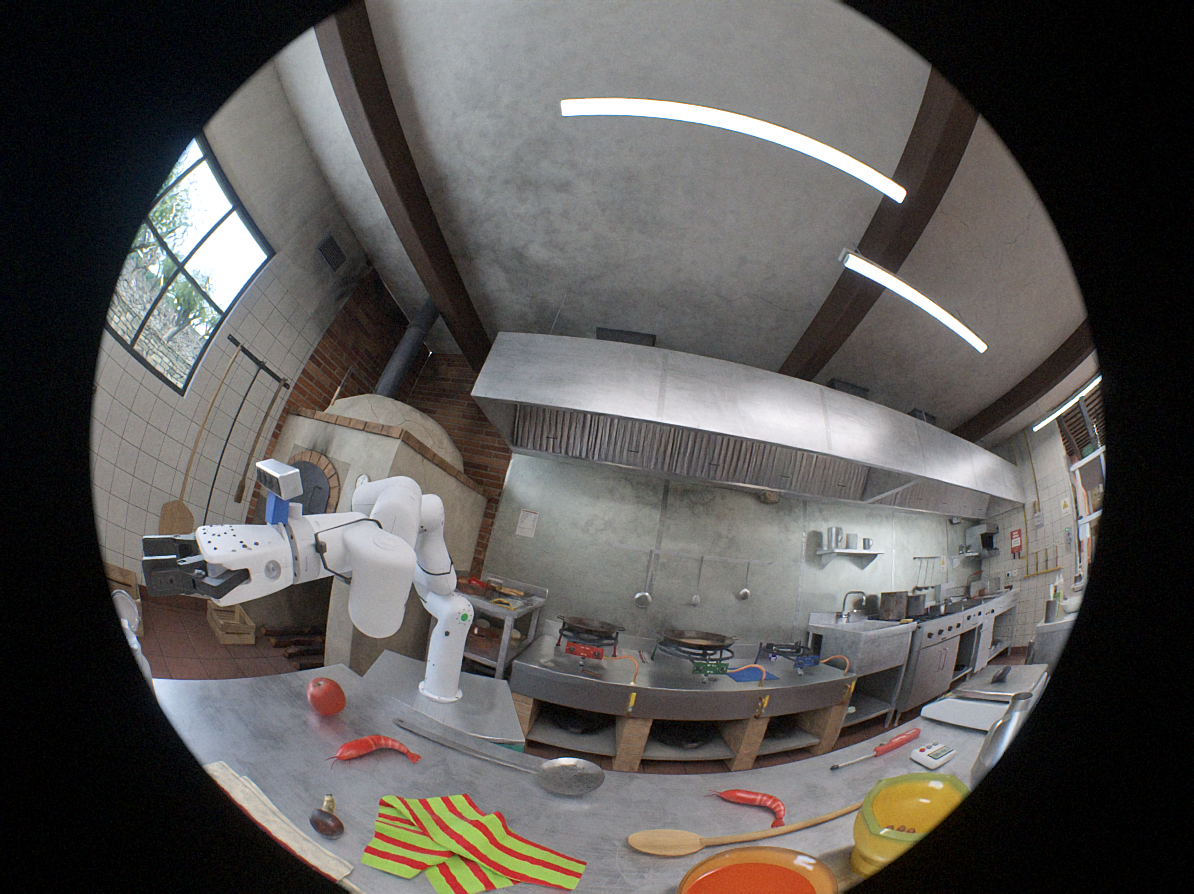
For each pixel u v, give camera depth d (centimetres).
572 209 143.9
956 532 194.9
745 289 171.4
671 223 141.9
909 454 144.5
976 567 168.6
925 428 151.3
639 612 207.2
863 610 184.9
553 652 162.3
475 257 184.4
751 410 160.5
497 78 65.1
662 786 26.1
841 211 95.4
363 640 99.9
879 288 107.9
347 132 71.5
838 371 208.7
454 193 133.3
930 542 198.2
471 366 282.4
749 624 196.9
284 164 59.5
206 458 75.5
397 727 26.6
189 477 61.8
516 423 245.6
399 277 203.2
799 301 164.0
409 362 191.2
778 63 37.4
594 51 52.8
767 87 51.9
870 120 40.0
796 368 198.6
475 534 226.7
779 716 146.6
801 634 187.7
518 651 163.1
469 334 238.8
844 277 127.6
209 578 8.2
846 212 94.3
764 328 197.2
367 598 24.6
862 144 54.6
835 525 220.7
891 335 151.1
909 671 102.5
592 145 103.9
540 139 101.8
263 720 10.0
